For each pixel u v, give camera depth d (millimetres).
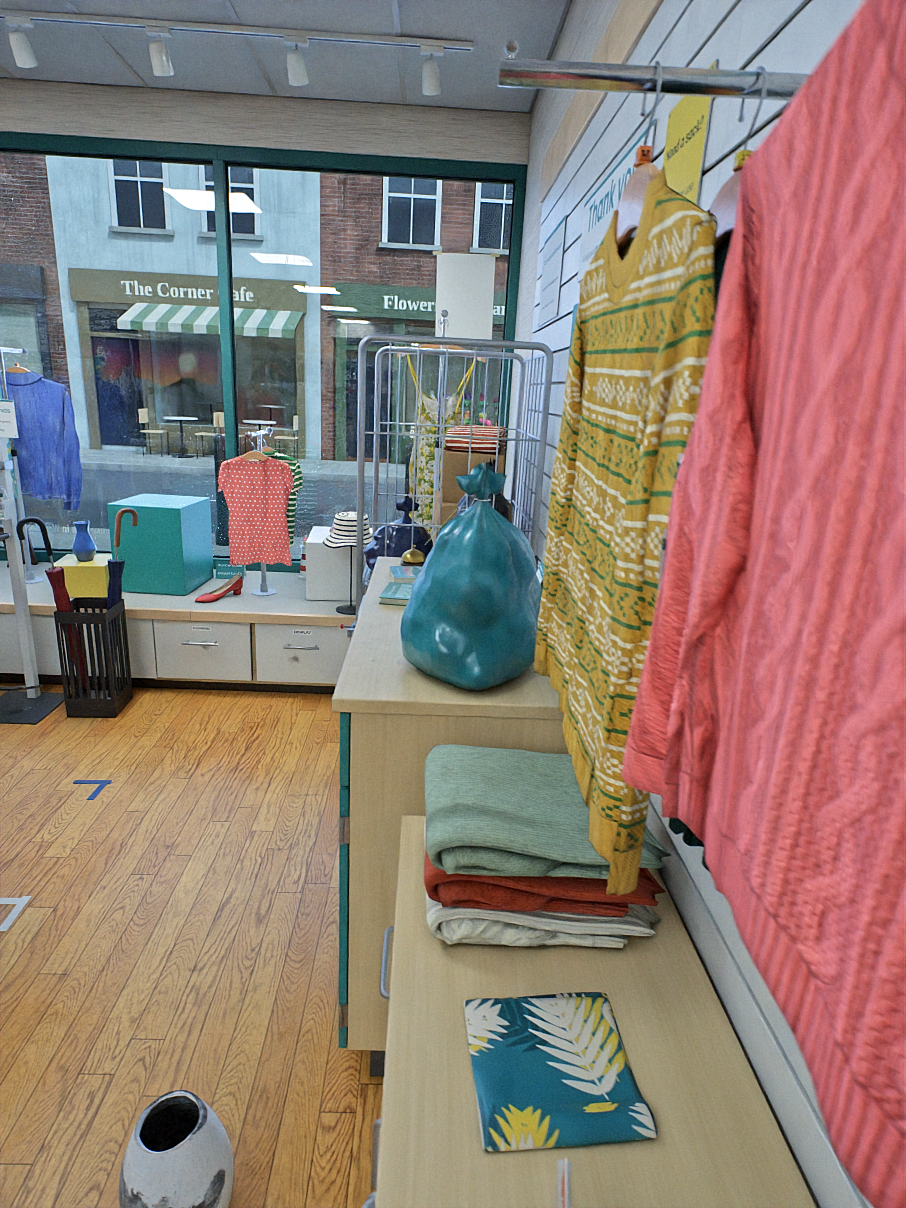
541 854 885
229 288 3504
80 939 1846
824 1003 284
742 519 381
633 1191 654
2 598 3231
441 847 873
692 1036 817
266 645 3254
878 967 250
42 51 2897
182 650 3252
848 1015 263
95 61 2964
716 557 393
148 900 1996
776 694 327
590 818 719
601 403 755
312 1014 1662
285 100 3237
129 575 3382
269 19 2546
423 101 3207
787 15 816
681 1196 652
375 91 3119
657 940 960
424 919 976
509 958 917
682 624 478
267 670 3292
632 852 650
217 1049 1563
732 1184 664
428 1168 665
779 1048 746
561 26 2483
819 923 292
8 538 2949
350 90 3122
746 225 392
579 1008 841
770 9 859
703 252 512
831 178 308
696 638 416
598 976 895
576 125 2011
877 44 279
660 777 522
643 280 643
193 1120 1270
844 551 281
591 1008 842
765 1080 768
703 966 941
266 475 3242
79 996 1678
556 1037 803
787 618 325
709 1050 801
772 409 349
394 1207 632
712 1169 677
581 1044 795
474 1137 694
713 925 917
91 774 2605
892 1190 241
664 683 497
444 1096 733
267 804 2477
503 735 1271
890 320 259
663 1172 672
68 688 3023
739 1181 667
